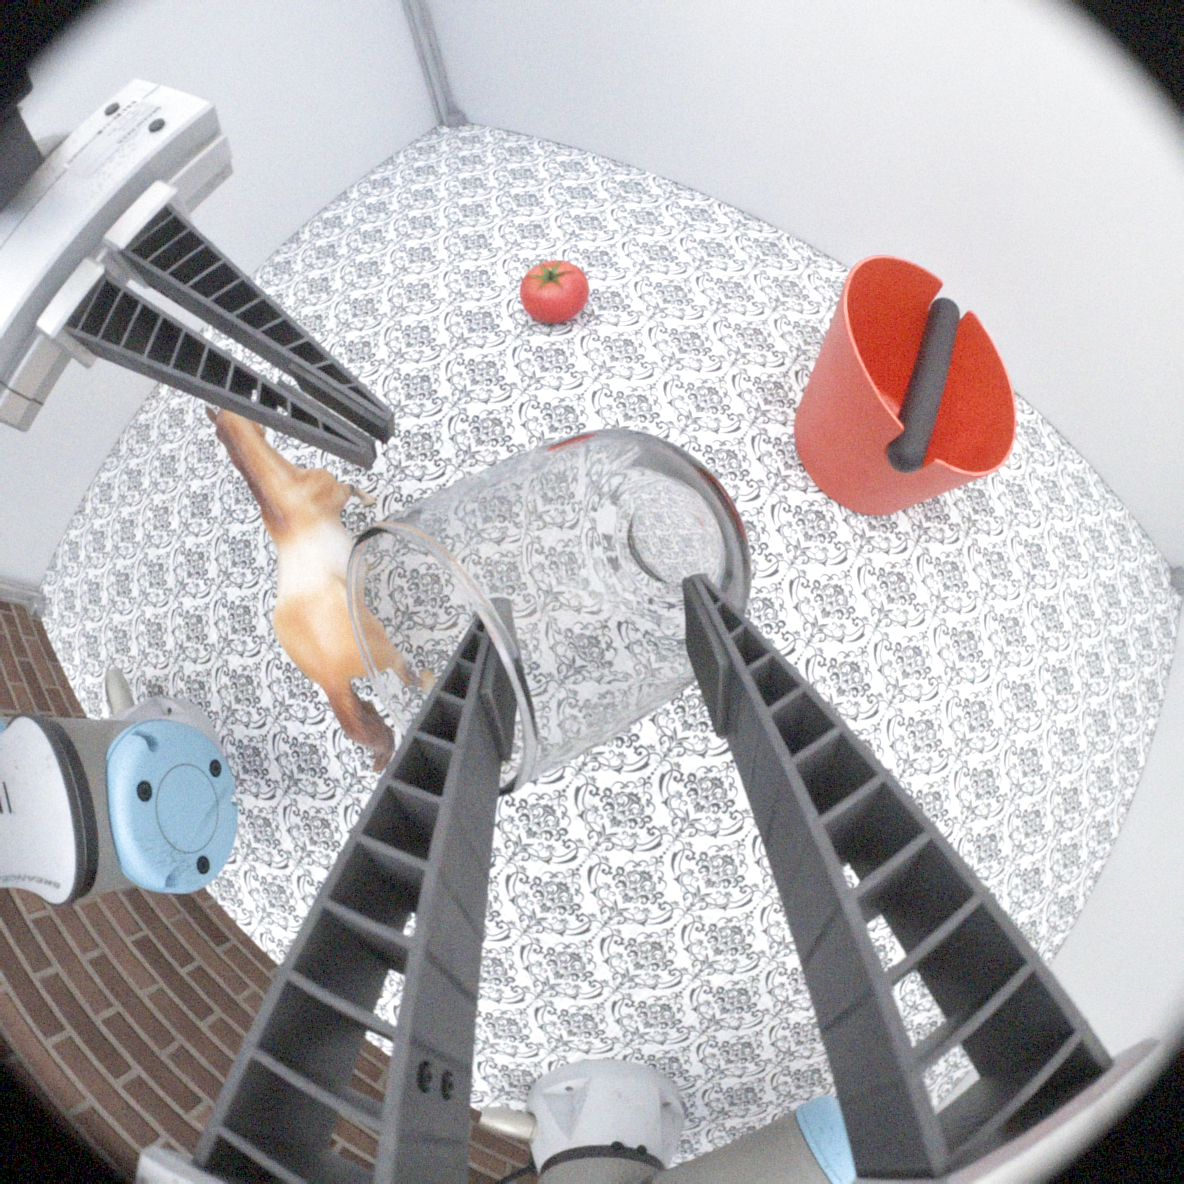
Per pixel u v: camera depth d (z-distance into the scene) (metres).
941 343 0.249
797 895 0.051
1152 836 0.228
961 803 0.302
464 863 0.058
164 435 0.403
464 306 0.409
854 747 0.058
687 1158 0.240
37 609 0.360
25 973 0.275
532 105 0.421
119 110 0.066
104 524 0.387
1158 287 0.168
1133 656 0.310
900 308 0.284
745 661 0.089
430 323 0.406
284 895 0.308
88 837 0.122
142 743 0.164
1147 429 0.264
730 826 0.312
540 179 0.448
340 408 0.120
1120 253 0.180
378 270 0.427
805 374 0.380
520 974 0.293
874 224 0.342
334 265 0.435
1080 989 0.198
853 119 0.261
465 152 0.470
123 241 0.081
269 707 0.341
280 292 0.433
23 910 0.365
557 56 0.340
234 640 0.353
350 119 0.391
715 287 0.403
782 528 0.353
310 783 0.328
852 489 0.318
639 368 0.386
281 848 0.317
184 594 0.364
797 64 0.241
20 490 0.309
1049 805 0.292
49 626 0.367
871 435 0.254
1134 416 0.269
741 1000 0.280
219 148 0.096
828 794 0.065
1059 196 0.189
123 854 0.137
